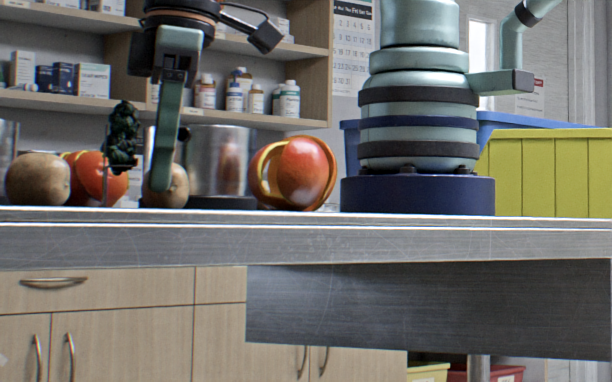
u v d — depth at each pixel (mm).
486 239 1298
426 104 1421
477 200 1420
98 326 3063
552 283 1550
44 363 2944
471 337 1614
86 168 1400
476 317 1613
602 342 1500
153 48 1174
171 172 1140
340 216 1137
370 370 3780
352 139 2032
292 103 4202
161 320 3207
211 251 1020
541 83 5732
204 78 3913
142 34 1173
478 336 1608
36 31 3652
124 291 3128
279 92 4298
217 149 1256
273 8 4378
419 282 1674
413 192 1384
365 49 4733
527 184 1687
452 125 1429
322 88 4282
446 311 1642
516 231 1339
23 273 2919
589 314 1515
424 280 1669
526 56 5660
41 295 2951
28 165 1029
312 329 1778
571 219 1422
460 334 1625
